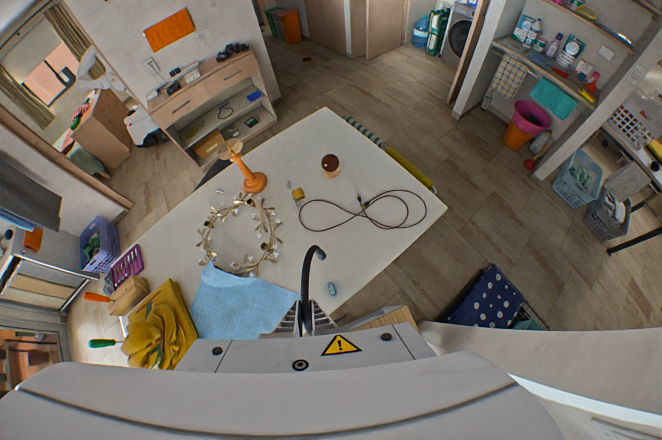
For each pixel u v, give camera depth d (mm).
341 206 734
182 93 1182
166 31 952
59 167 941
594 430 133
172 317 520
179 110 1250
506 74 1254
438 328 878
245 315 592
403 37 2616
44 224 774
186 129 1621
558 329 1058
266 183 788
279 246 685
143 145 2020
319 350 102
